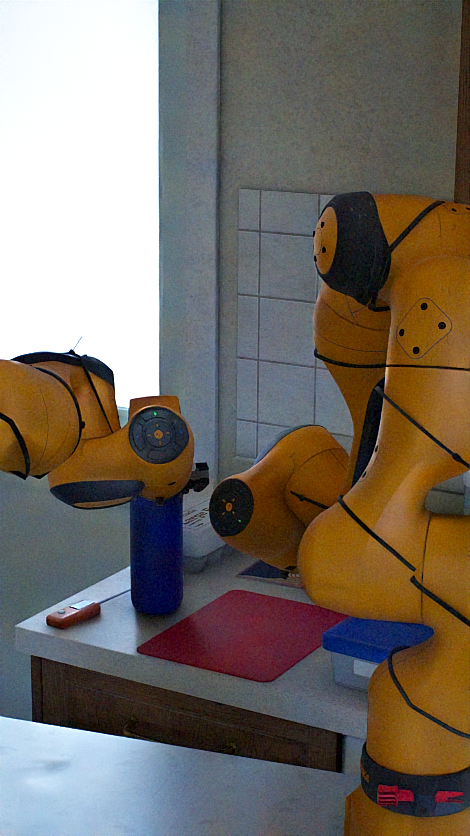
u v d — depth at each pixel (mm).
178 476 1878
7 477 3115
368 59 2438
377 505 1493
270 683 2028
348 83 2464
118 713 2195
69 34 2841
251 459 2685
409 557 1483
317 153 2516
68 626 2202
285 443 1886
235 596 2325
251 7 2520
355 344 1720
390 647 1984
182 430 1832
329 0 2450
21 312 3031
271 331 2619
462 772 1537
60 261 2958
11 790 1784
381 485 1496
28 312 3022
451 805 1525
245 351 2652
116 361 2943
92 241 2912
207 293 2657
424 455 1480
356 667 1998
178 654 2112
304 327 2586
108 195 2873
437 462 1481
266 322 2620
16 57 2910
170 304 2835
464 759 1539
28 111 2922
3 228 3009
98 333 2950
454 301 1482
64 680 2231
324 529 1517
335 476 1844
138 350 2912
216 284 2650
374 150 2466
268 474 1865
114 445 1825
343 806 1755
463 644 1485
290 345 2606
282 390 2632
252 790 1790
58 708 2247
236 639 2165
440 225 1563
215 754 1876
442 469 1490
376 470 1508
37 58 2887
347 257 1544
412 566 1481
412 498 1492
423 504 1532
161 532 2211
